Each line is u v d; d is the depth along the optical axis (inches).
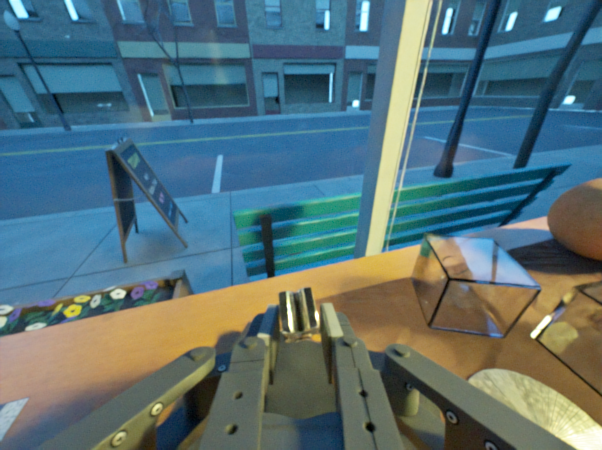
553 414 6.87
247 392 2.29
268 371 3.67
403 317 10.14
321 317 4.87
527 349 8.74
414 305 10.68
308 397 6.85
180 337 9.63
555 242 14.67
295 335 4.57
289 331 3.67
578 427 6.59
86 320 10.49
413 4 13.18
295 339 5.27
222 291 11.83
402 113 16.37
